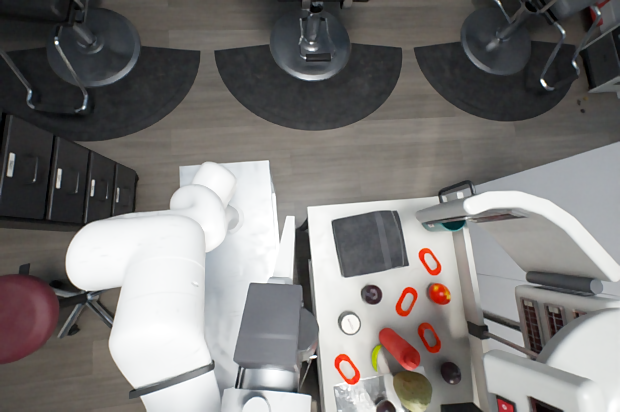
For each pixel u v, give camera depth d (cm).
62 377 140.6
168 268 26.9
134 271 26.6
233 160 165.2
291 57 175.2
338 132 174.0
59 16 117.6
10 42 163.0
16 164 83.5
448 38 191.8
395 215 84.1
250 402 17.5
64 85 161.4
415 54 187.3
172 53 170.4
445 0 196.1
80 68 161.5
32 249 147.9
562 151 187.1
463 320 83.6
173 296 25.3
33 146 89.1
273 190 142.8
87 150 113.1
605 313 35.7
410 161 175.7
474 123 184.0
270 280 23.6
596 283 54.4
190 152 163.4
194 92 169.0
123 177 137.8
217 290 94.9
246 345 20.0
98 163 119.6
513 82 190.4
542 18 201.8
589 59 193.0
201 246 32.4
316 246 82.7
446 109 183.5
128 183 142.1
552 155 186.0
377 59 183.1
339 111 175.2
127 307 24.1
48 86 160.4
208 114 167.8
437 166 177.0
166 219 31.2
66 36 162.9
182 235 30.4
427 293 83.8
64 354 142.2
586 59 194.6
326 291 81.1
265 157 167.3
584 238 52.3
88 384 141.2
